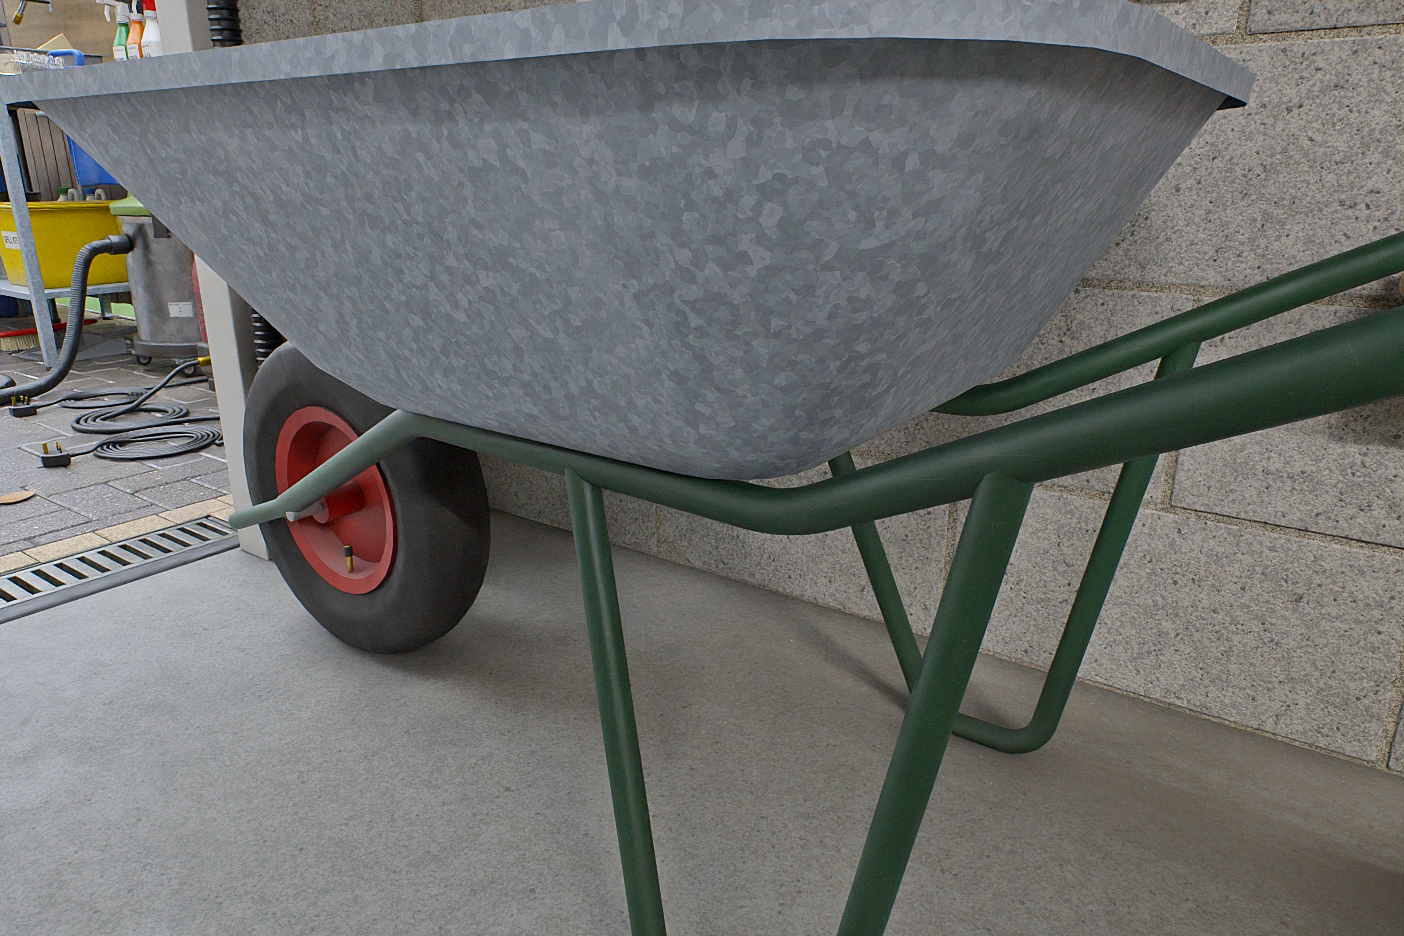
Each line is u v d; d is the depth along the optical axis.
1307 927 0.730
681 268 0.443
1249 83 0.633
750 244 0.419
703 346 0.471
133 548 1.460
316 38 0.470
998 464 0.405
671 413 0.516
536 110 0.431
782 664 1.115
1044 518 1.055
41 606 1.247
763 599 1.284
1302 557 0.914
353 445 0.846
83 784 0.895
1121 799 0.878
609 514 1.456
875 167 0.388
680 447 0.534
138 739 0.966
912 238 0.421
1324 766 0.927
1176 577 0.987
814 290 0.434
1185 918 0.739
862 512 0.480
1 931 0.723
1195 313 0.733
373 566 1.108
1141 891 0.766
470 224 0.510
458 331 0.582
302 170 0.566
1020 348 0.726
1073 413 0.377
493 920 0.735
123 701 1.034
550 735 0.975
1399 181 0.801
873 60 0.352
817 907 0.749
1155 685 1.027
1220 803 0.870
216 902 0.752
